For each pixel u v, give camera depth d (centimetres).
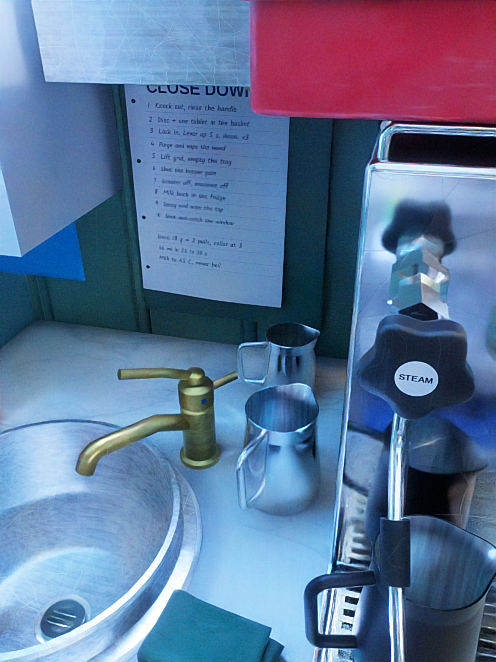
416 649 30.4
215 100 69.1
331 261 77.2
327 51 25.0
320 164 69.8
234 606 50.4
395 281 28.2
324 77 25.6
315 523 58.2
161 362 83.8
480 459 33.0
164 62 53.6
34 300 94.0
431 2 23.2
